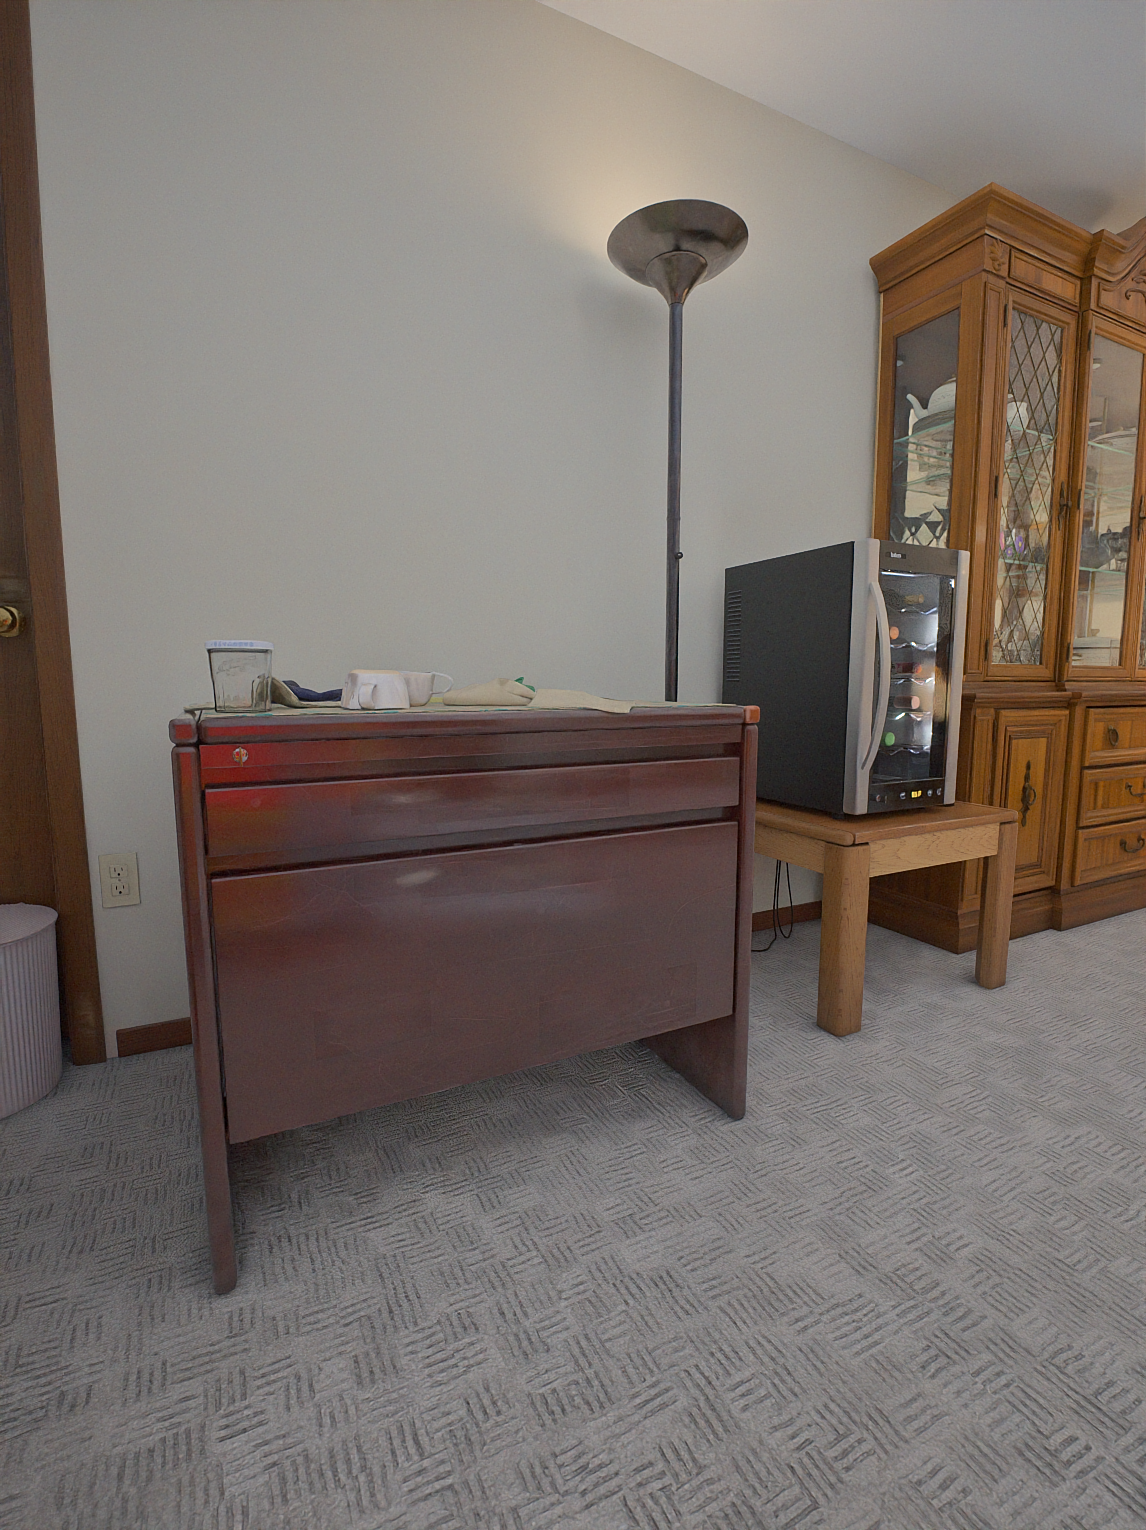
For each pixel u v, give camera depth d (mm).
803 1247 1010
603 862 1128
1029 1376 812
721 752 1237
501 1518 675
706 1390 802
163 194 1400
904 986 1883
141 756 1492
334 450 1596
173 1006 1570
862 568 1597
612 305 1858
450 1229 1047
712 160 1944
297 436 1559
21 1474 706
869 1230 1040
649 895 1175
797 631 1786
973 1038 1603
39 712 1404
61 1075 1443
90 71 1325
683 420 1991
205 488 1491
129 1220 1059
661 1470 718
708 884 1228
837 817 1729
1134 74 1868
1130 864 2460
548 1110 1343
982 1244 1010
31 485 1350
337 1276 961
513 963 1076
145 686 1482
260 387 1516
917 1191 1120
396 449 1656
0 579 1451
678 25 1749
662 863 1179
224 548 1520
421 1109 1346
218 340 1472
